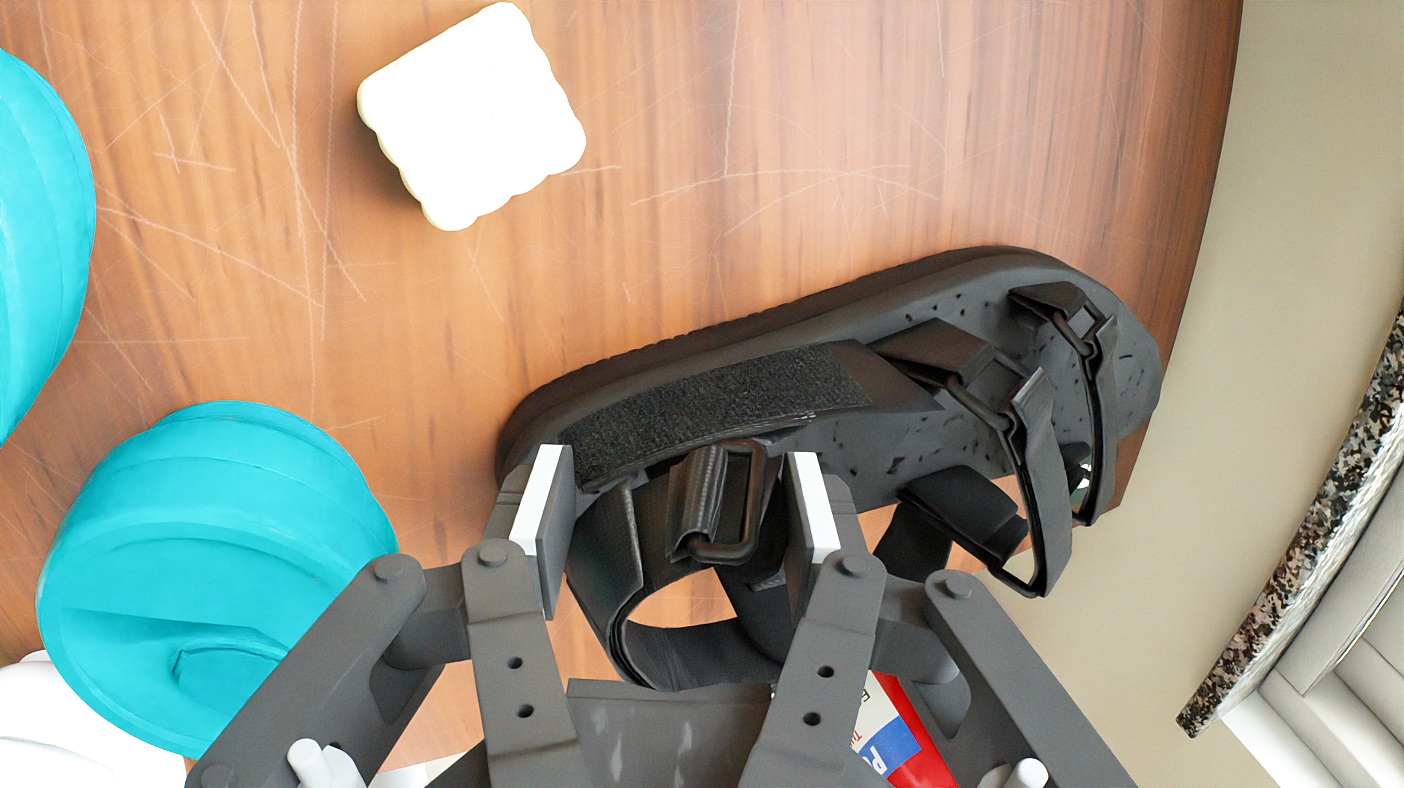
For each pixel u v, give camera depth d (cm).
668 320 21.5
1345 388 26.7
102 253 14.3
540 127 15.1
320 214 16.2
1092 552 48.7
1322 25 22.1
